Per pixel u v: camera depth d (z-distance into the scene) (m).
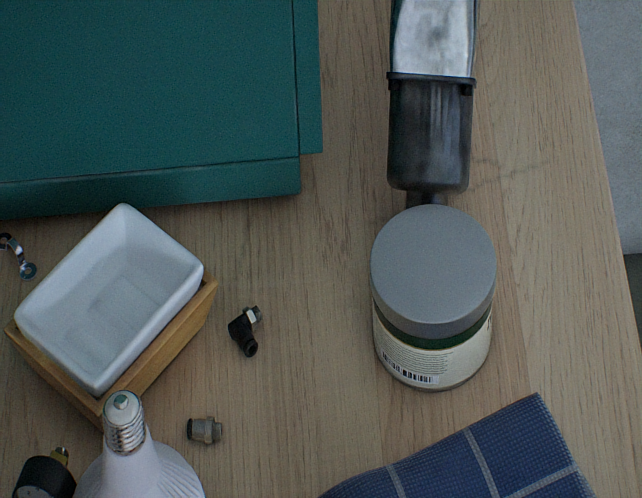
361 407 1.208
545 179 1.327
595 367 1.221
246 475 1.178
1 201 1.294
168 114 1.258
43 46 1.216
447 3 1.243
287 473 1.178
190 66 1.234
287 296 1.268
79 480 1.180
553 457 1.168
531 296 1.261
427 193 1.263
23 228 1.316
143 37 1.217
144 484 1.087
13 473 1.185
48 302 1.217
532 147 1.348
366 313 1.257
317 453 1.187
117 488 1.085
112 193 1.297
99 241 1.242
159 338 1.200
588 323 1.244
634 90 2.363
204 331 1.252
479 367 1.220
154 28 1.213
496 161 1.340
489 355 1.231
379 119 1.371
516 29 1.426
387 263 1.202
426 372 1.200
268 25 1.218
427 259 1.203
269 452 1.188
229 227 1.310
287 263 1.287
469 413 1.202
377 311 1.205
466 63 1.242
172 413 1.210
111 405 1.065
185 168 1.289
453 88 1.249
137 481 1.083
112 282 1.249
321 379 1.223
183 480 1.115
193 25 1.214
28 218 1.322
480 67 1.401
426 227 1.220
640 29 2.304
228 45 1.226
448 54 1.243
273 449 1.190
